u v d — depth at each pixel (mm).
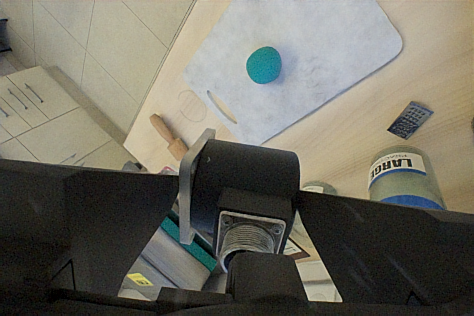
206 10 342
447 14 227
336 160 391
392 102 301
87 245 57
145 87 1616
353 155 371
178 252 719
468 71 245
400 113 302
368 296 68
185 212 132
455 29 231
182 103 475
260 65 312
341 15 265
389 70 282
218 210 112
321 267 558
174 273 683
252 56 314
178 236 748
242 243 99
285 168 132
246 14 312
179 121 510
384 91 298
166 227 738
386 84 292
